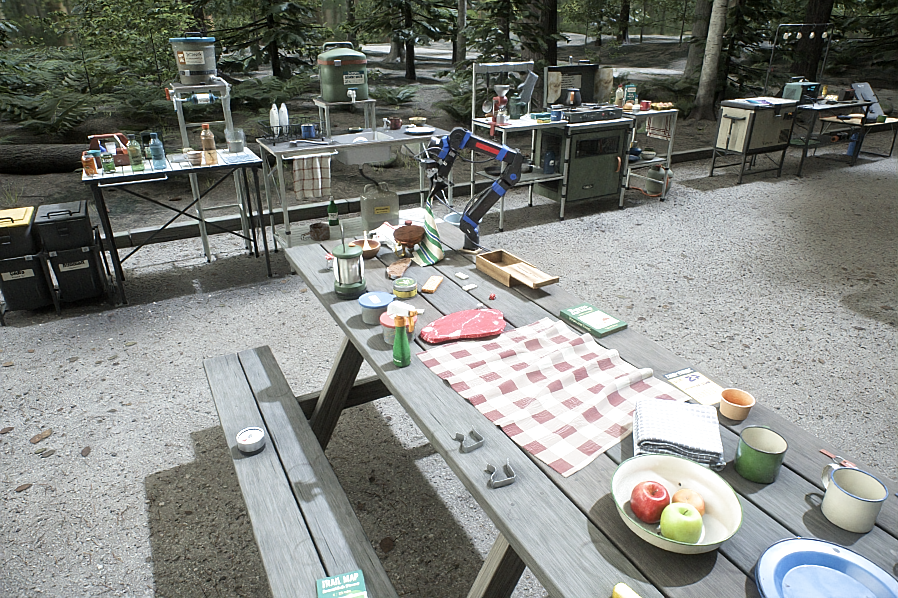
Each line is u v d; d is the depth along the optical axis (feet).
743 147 19.804
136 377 9.629
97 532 6.724
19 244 10.979
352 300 6.505
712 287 12.648
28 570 6.267
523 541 3.503
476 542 6.559
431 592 5.993
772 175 21.400
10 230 10.822
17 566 6.314
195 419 8.608
